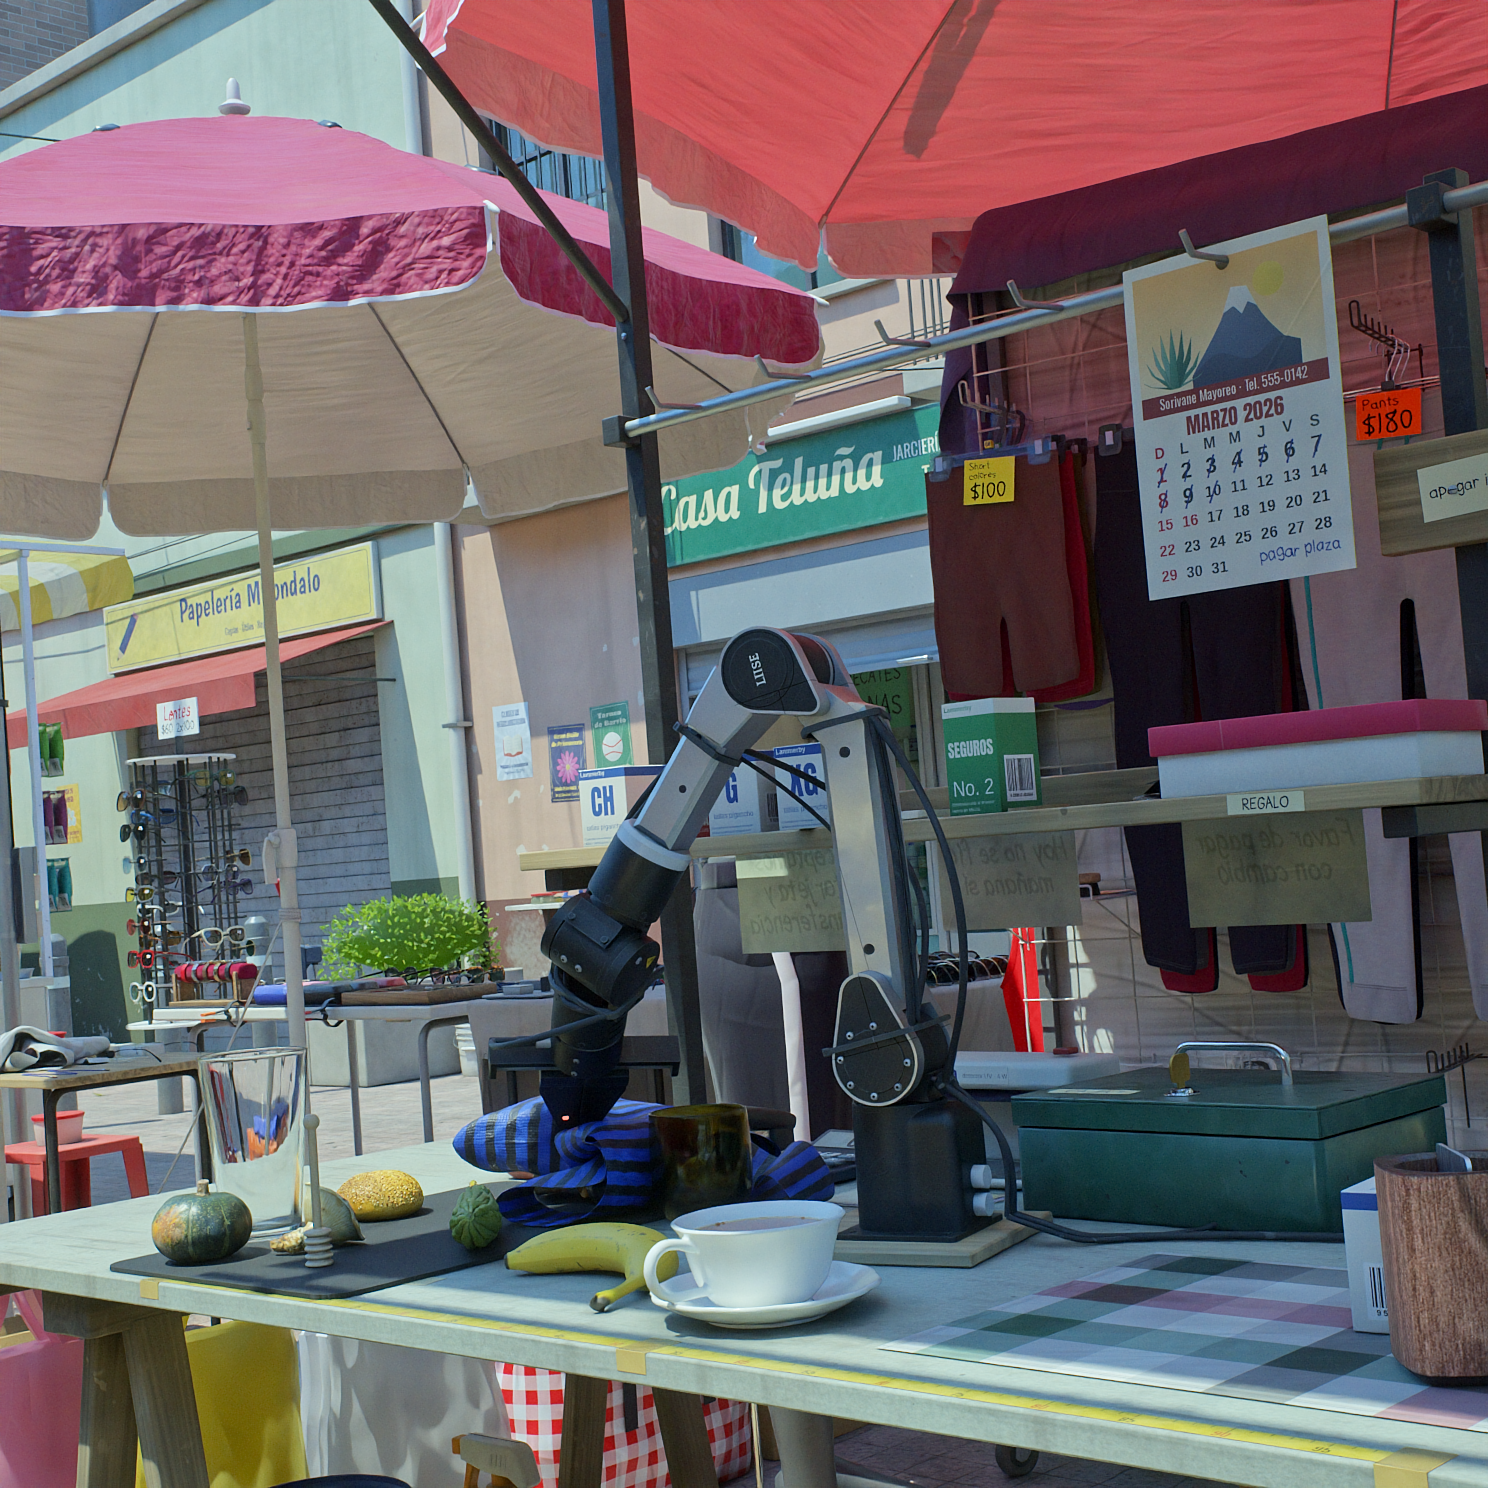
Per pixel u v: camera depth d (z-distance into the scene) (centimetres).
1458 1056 331.3
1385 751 148.5
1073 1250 144.0
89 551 722.4
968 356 381.6
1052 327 374.3
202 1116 461.1
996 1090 176.5
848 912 149.9
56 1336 197.5
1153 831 343.0
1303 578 332.6
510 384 501.8
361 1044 1100.4
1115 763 362.8
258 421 426.7
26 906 584.0
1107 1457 101.8
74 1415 197.2
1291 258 163.6
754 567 1070.4
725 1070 312.5
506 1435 232.8
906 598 1004.9
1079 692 350.5
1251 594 334.7
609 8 219.4
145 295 325.5
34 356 473.7
